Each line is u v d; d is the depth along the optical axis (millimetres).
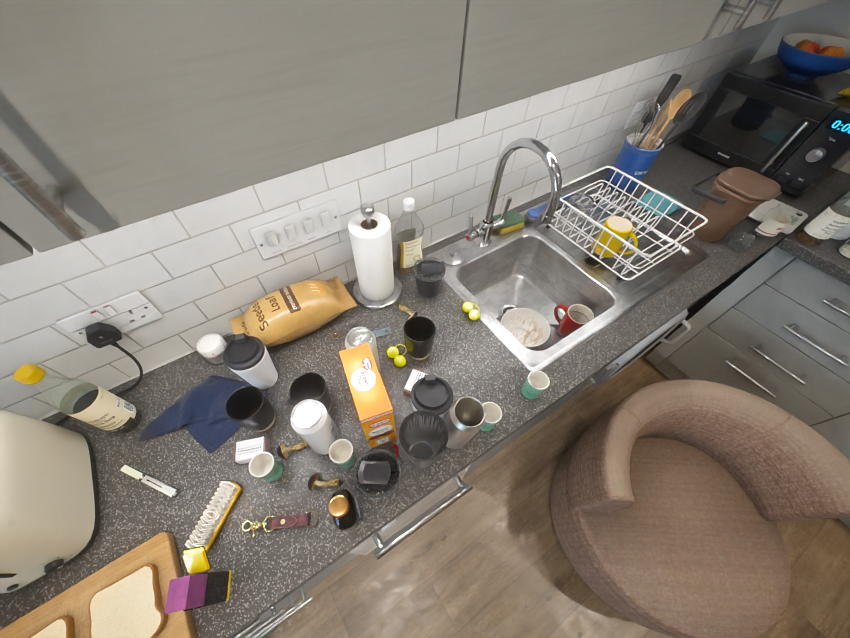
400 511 656
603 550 1077
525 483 1525
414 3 310
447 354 857
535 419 1311
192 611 571
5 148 236
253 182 344
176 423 747
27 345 638
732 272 1019
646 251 1073
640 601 1011
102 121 253
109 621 538
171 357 844
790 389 1322
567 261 1053
